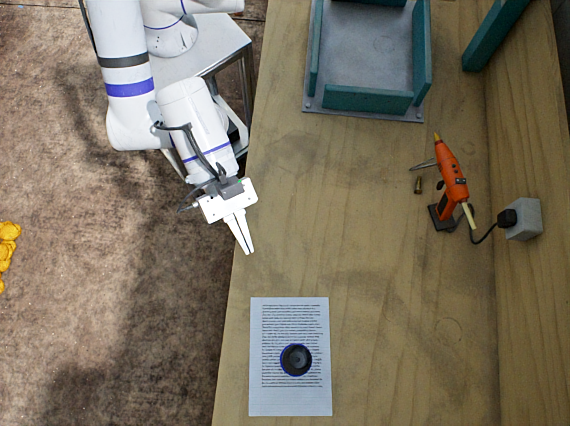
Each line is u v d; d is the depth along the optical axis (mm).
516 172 1118
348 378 1101
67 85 2366
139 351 1936
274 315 1148
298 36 1429
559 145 939
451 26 1448
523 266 1042
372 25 1436
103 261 2062
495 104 1275
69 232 2105
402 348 1124
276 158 1290
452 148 1305
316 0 1332
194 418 1852
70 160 2225
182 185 2185
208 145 794
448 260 1197
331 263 1193
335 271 1186
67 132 2275
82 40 2461
